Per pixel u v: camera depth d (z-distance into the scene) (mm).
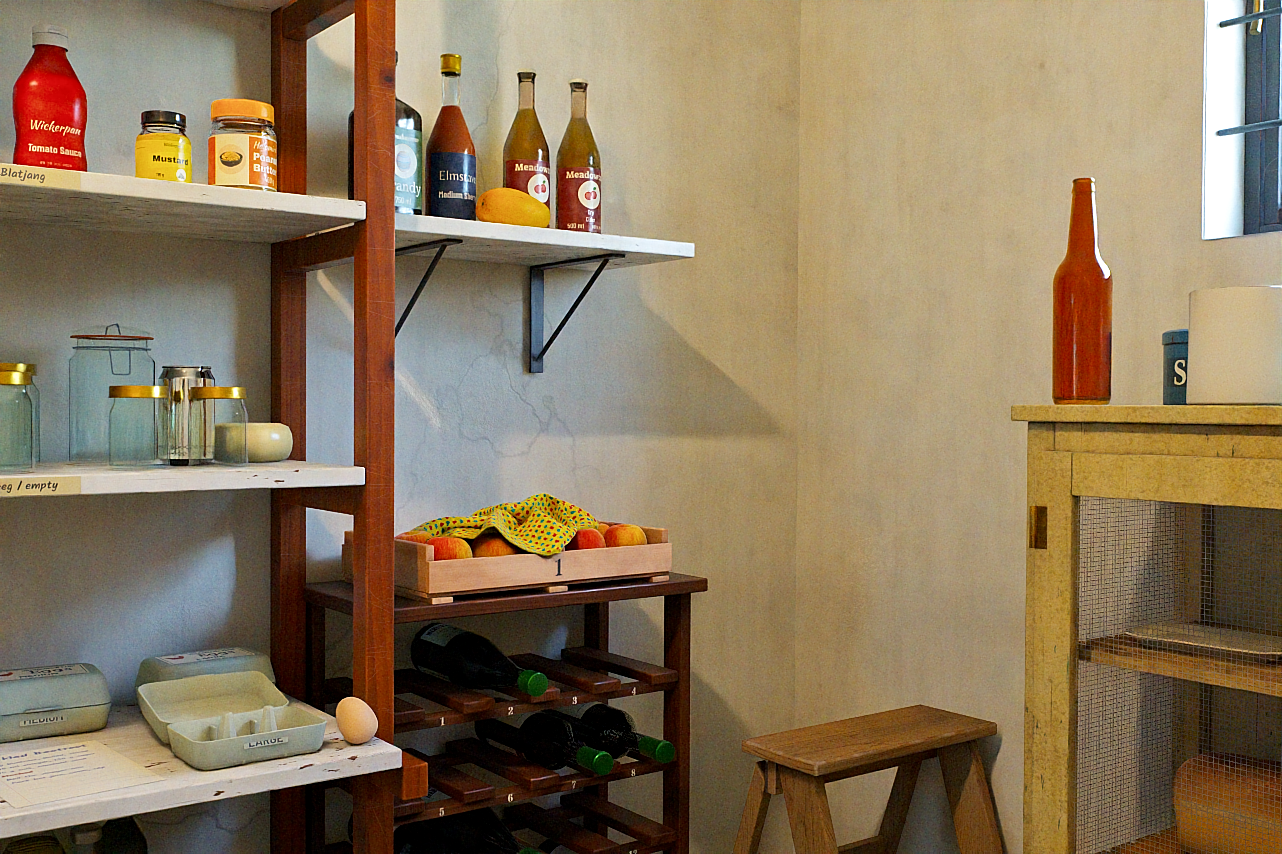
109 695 1566
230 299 1789
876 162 2269
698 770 2306
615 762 1873
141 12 1711
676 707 1943
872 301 2278
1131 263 1875
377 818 1581
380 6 1564
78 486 1368
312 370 1862
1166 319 1831
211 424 1580
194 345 1760
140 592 1722
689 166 2269
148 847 1735
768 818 2409
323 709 1823
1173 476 1396
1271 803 1460
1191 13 1798
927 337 2180
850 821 2328
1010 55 2042
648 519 2229
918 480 2197
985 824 2013
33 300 1638
